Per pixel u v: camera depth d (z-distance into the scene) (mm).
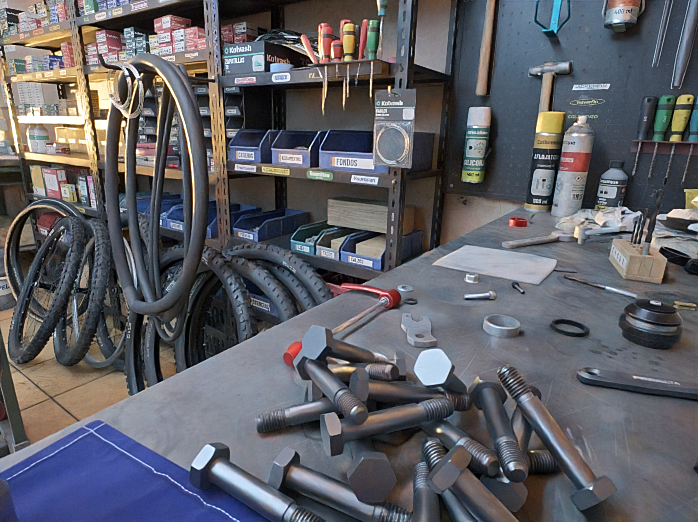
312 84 1565
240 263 1373
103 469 235
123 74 1273
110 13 1709
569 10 1035
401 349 377
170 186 2271
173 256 1466
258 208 1853
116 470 234
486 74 1190
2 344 1179
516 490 205
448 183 1360
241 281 1292
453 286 540
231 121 1706
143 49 1674
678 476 242
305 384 321
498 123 1232
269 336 394
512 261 653
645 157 1052
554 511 217
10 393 1219
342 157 1221
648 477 241
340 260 1328
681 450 263
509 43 1169
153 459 243
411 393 257
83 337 1745
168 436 263
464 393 270
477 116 1185
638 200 1080
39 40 2372
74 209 2246
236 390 311
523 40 1148
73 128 2522
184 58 1512
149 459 243
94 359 2017
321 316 440
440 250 708
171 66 1164
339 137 1325
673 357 377
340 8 1456
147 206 2051
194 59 1484
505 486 207
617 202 1040
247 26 1566
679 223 828
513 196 1254
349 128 1543
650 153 1044
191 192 1353
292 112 1678
